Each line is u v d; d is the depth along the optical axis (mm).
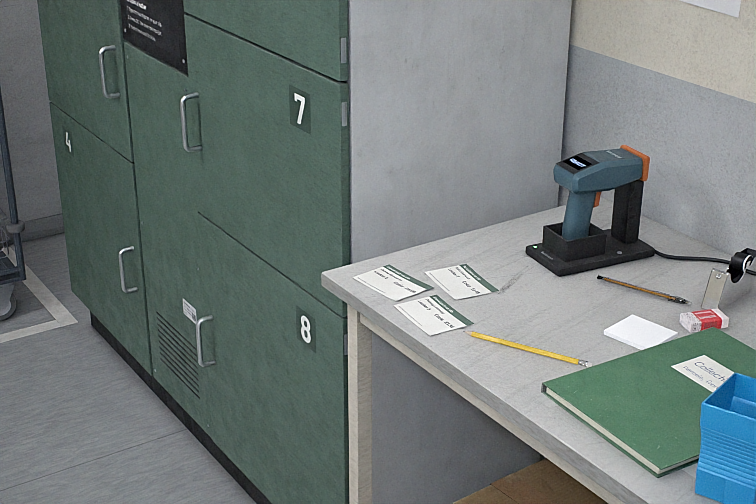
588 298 1762
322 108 1928
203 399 2708
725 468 1289
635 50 2000
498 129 2082
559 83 2125
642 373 1531
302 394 2245
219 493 2732
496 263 1873
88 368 3251
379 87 1907
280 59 2011
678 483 1340
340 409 2125
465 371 1567
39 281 3745
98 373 3227
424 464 2280
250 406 2472
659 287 1796
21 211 3994
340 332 2056
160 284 2774
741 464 1276
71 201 3209
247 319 2381
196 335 2534
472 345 1631
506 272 1843
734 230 1906
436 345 1631
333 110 1900
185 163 2477
